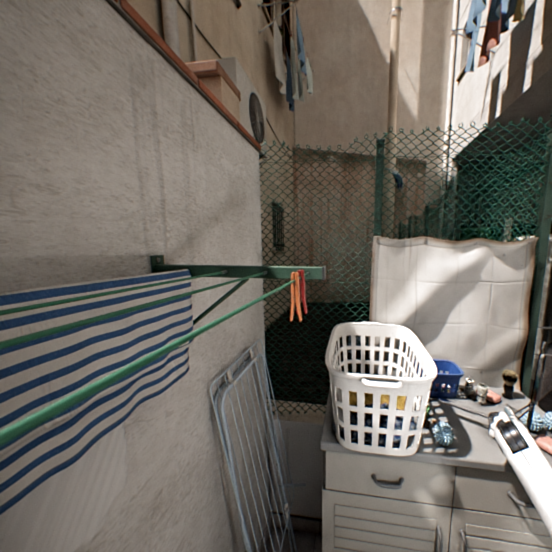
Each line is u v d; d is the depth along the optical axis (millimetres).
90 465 477
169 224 667
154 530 638
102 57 483
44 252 400
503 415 743
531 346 1287
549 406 2789
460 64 4603
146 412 605
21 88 368
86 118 457
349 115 5465
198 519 823
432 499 867
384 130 5408
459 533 871
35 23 383
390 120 4993
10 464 299
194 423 791
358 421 814
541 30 2568
